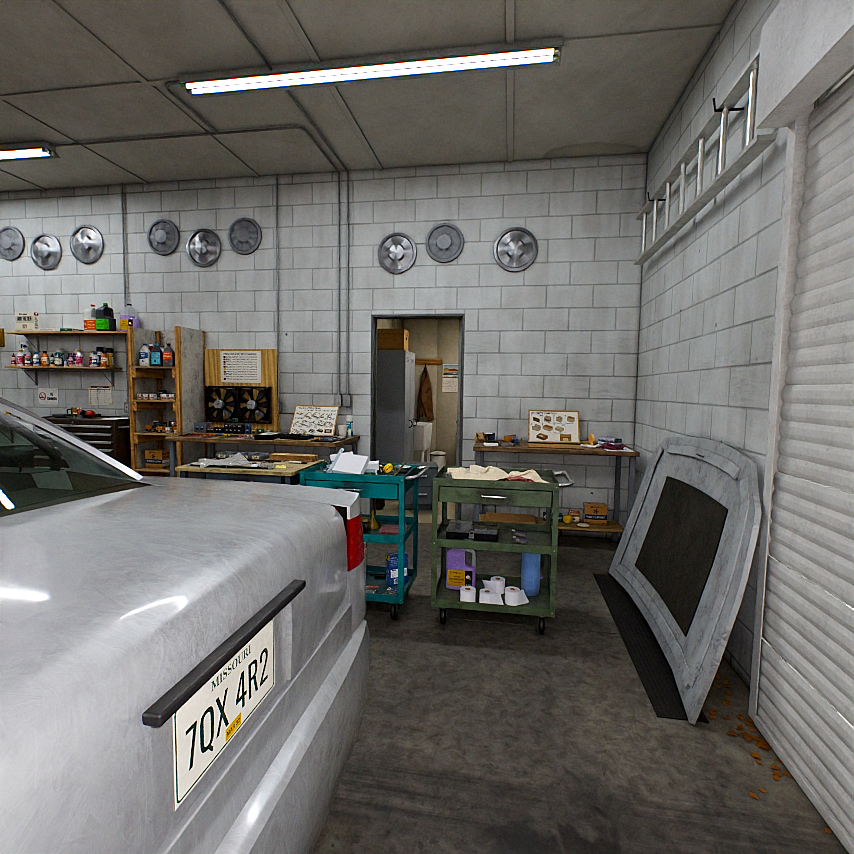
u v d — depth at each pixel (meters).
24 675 0.554
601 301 4.386
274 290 4.889
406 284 4.664
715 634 2.033
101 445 4.750
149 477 1.704
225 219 4.919
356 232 4.708
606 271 4.361
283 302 4.879
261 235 4.855
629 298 4.345
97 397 5.303
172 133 4.029
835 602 1.584
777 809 1.605
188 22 2.792
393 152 4.297
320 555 1.231
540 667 2.405
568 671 2.375
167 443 5.191
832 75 1.587
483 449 4.043
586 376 4.455
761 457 2.194
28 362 5.222
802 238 1.883
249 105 3.610
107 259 5.168
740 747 1.883
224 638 0.804
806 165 1.884
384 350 5.877
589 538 4.519
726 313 2.594
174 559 0.900
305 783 1.016
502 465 4.636
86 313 5.111
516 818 1.556
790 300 1.933
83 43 2.978
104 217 5.139
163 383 5.149
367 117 3.746
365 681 1.496
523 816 1.564
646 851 1.451
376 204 4.657
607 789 1.675
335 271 4.769
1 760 0.475
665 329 3.616
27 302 5.365
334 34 2.869
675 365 3.374
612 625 2.848
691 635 2.267
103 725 0.574
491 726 1.979
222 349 4.877
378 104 3.572
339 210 4.691
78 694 0.562
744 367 2.378
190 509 1.240
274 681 1.005
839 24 1.426
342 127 3.896
